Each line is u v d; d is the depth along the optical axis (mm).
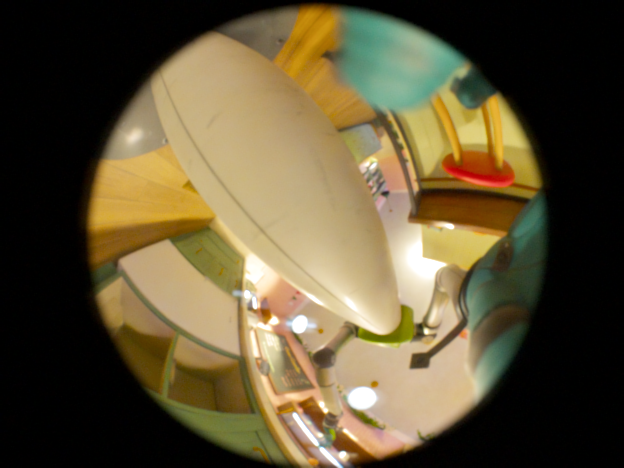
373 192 3189
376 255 101
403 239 2353
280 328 1823
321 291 105
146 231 200
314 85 329
